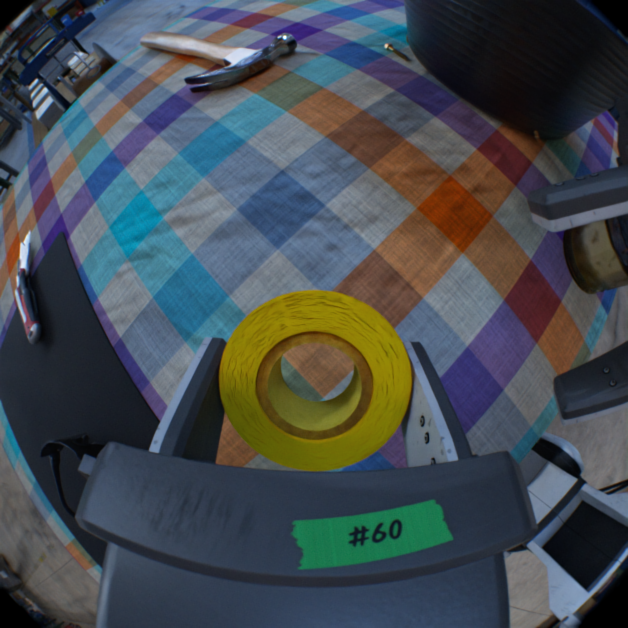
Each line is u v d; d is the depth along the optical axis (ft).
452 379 0.680
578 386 0.220
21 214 0.942
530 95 0.510
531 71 0.412
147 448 0.719
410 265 0.725
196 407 0.261
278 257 0.758
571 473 0.735
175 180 0.824
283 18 0.923
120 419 0.737
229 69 0.782
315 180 0.777
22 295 0.770
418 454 0.271
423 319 0.706
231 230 0.780
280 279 0.751
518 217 0.710
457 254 0.716
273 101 0.832
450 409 0.254
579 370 0.237
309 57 0.855
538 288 0.680
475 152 0.747
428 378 0.297
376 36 0.853
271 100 0.833
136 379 0.757
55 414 0.766
